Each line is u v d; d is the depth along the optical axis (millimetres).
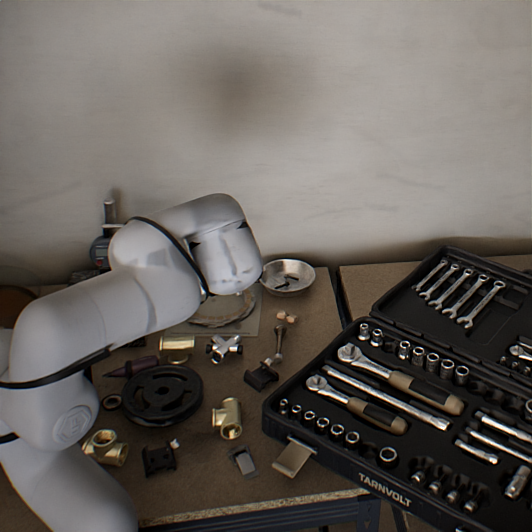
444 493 1243
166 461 1275
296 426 1311
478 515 1209
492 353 1542
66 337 826
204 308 1629
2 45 1466
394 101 1692
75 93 1531
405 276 1791
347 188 1753
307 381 1419
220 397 1419
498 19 1670
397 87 1681
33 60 1489
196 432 1345
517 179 1847
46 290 1643
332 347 1493
